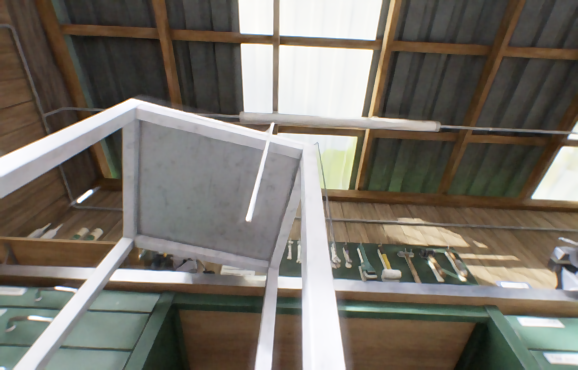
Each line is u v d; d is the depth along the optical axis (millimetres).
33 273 910
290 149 712
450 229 2459
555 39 2289
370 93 2519
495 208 2787
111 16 2240
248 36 2255
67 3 2223
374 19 2239
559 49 2263
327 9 2186
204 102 2592
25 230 2044
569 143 2684
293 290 912
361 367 1085
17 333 775
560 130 2567
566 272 1028
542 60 2348
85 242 1781
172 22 2254
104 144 2839
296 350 1045
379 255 2106
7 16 1847
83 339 769
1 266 929
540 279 2000
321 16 2223
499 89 2479
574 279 1000
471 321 905
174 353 974
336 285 922
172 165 767
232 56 2397
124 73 2470
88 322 811
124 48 2362
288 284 917
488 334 923
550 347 808
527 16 2184
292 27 2274
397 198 2776
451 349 1029
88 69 2485
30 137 2048
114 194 2703
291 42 2270
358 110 2632
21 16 1978
